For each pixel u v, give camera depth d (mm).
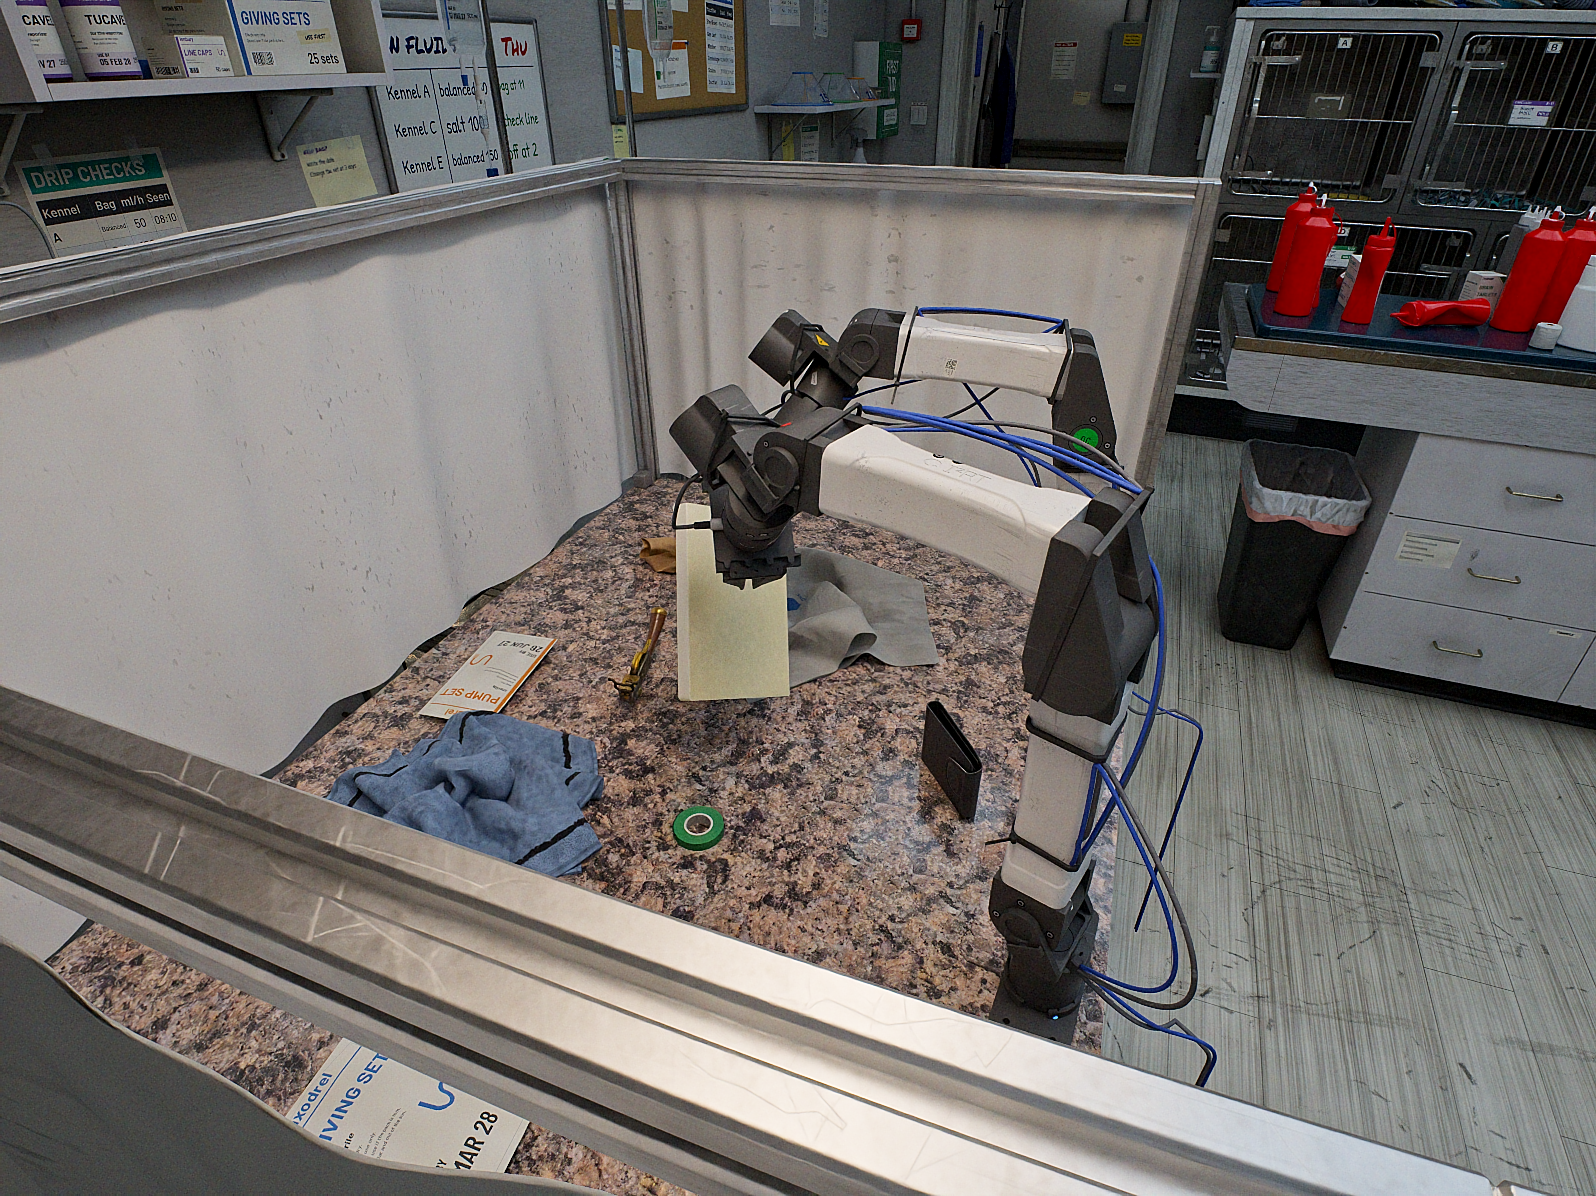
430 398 1153
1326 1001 1521
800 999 136
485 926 154
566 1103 140
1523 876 1749
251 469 920
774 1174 122
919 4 4047
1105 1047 1455
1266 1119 119
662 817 935
